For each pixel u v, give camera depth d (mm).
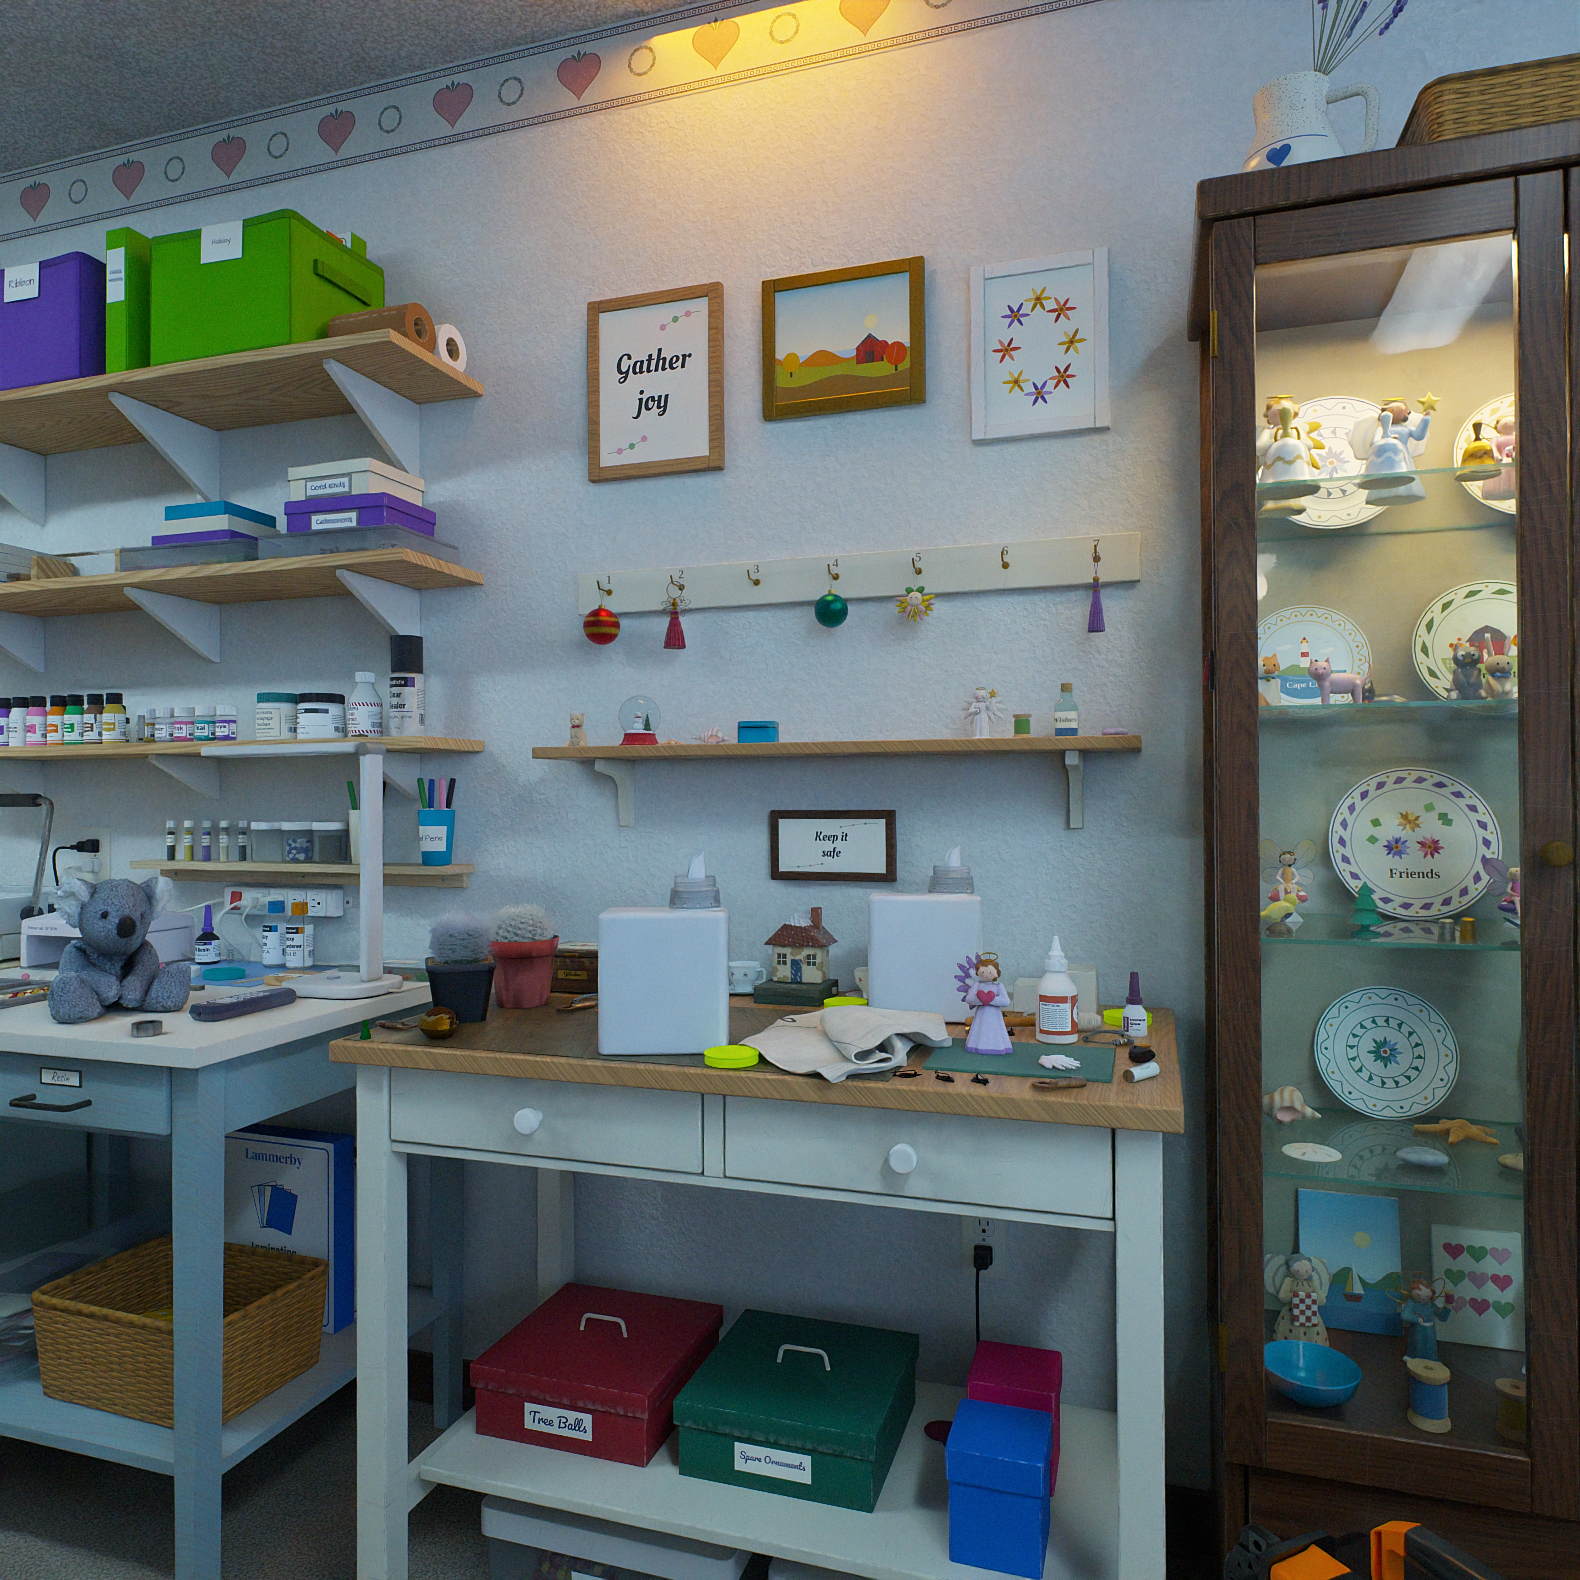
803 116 1744
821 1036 1287
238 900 2030
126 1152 2116
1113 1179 1226
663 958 1273
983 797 1647
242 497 2082
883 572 1680
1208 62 1558
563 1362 1493
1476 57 1455
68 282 1889
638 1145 1264
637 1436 1418
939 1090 1128
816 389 1719
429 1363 1925
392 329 1750
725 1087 1199
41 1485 1703
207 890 2101
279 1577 1499
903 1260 1679
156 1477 1721
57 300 1898
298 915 1999
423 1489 1446
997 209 1648
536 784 1882
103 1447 1435
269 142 2068
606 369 1832
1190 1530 1538
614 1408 1423
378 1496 1363
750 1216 1756
